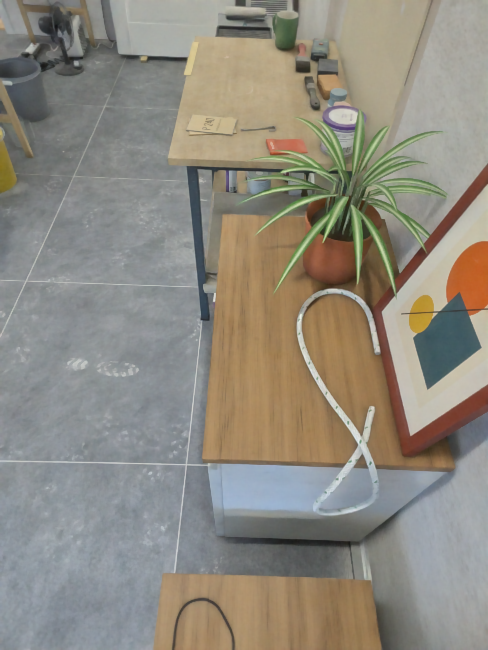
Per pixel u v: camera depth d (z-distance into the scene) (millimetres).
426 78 874
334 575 1220
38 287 1858
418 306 701
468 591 661
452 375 594
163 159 2489
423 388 653
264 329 816
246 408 713
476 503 642
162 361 1641
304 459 663
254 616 771
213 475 744
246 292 873
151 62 3273
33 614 1154
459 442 692
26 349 1661
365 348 794
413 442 645
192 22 3138
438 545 757
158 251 2016
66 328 1727
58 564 1223
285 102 1354
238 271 909
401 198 980
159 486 1356
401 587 919
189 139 1209
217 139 1212
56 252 1994
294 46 1608
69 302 1811
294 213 1849
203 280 1573
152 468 1390
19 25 3453
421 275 707
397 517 947
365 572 1134
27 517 1296
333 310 849
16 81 2487
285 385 742
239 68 1495
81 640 1122
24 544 1252
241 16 2455
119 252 2005
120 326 1739
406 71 968
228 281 891
